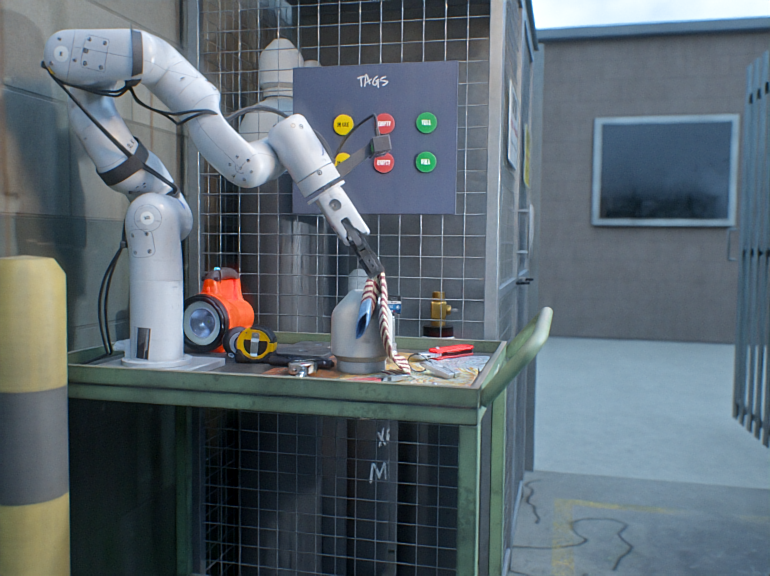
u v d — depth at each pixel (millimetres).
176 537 1856
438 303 1943
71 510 1534
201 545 1947
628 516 2993
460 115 2451
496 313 1727
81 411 1559
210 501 2143
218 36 2118
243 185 1280
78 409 1549
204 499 1957
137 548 1778
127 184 1339
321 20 2542
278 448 1941
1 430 1103
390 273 2538
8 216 1340
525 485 3360
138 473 1775
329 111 1787
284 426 1939
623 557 2601
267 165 1280
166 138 1859
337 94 1780
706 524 2917
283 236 1907
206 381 1226
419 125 1732
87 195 1559
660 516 2997
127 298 1710
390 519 2590
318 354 1544
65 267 1497
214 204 2121
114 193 1652
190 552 1869
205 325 1637
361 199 1782
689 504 3139
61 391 1147
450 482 1892
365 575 2384
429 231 2498
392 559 2562
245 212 1934
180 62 1309
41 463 1121
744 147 4279
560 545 2698
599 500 3176
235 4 2219
